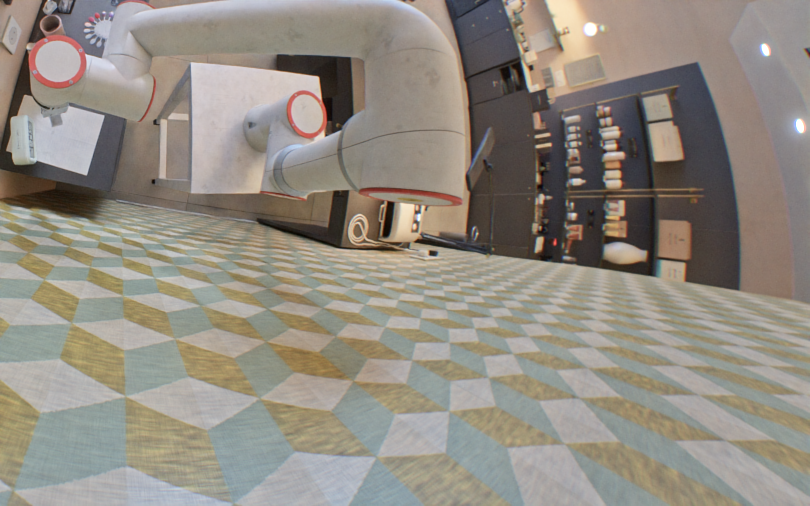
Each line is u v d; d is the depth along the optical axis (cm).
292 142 55.9
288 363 17.8
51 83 35.5
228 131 76.7
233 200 159.5
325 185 36.2
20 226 55.3
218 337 23.0
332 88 133.6
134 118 42.4
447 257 61.0
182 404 13.4
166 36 36.9
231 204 159.3
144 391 14.6
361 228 82.4
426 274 42.5
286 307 31.0
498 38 108.5
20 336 18.6
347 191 85.6
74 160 77.2
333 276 46.6
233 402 13.4
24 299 25.1
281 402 12.8
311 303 32.2
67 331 21.0
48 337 19.5
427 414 5.7
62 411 11.6
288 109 55.9
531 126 74.6
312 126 55.4
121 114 41.8
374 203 84.0
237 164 75.5
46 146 77.7
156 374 16.7
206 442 9.8
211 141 76.4
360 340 19.8
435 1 183.7
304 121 55.5
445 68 14.6
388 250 82.6
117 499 5.9
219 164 75.6
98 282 34.2
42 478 6.6
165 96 167.7
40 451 8.3
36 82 36.6
